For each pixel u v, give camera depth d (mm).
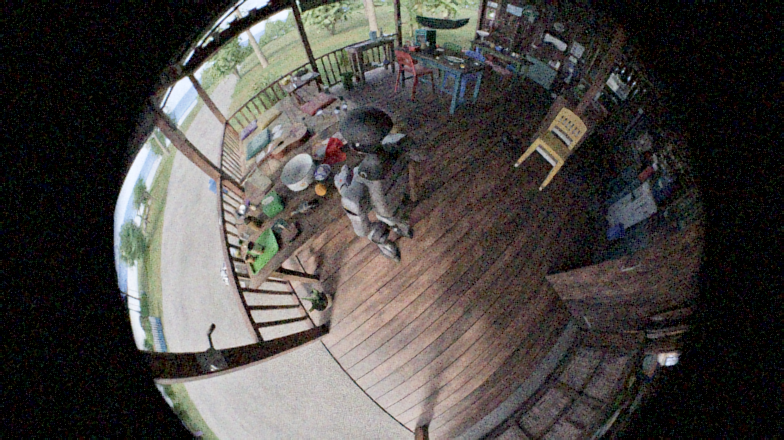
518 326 1348
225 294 1426
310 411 1052
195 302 1325
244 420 751
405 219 1267
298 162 1005
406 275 1534
